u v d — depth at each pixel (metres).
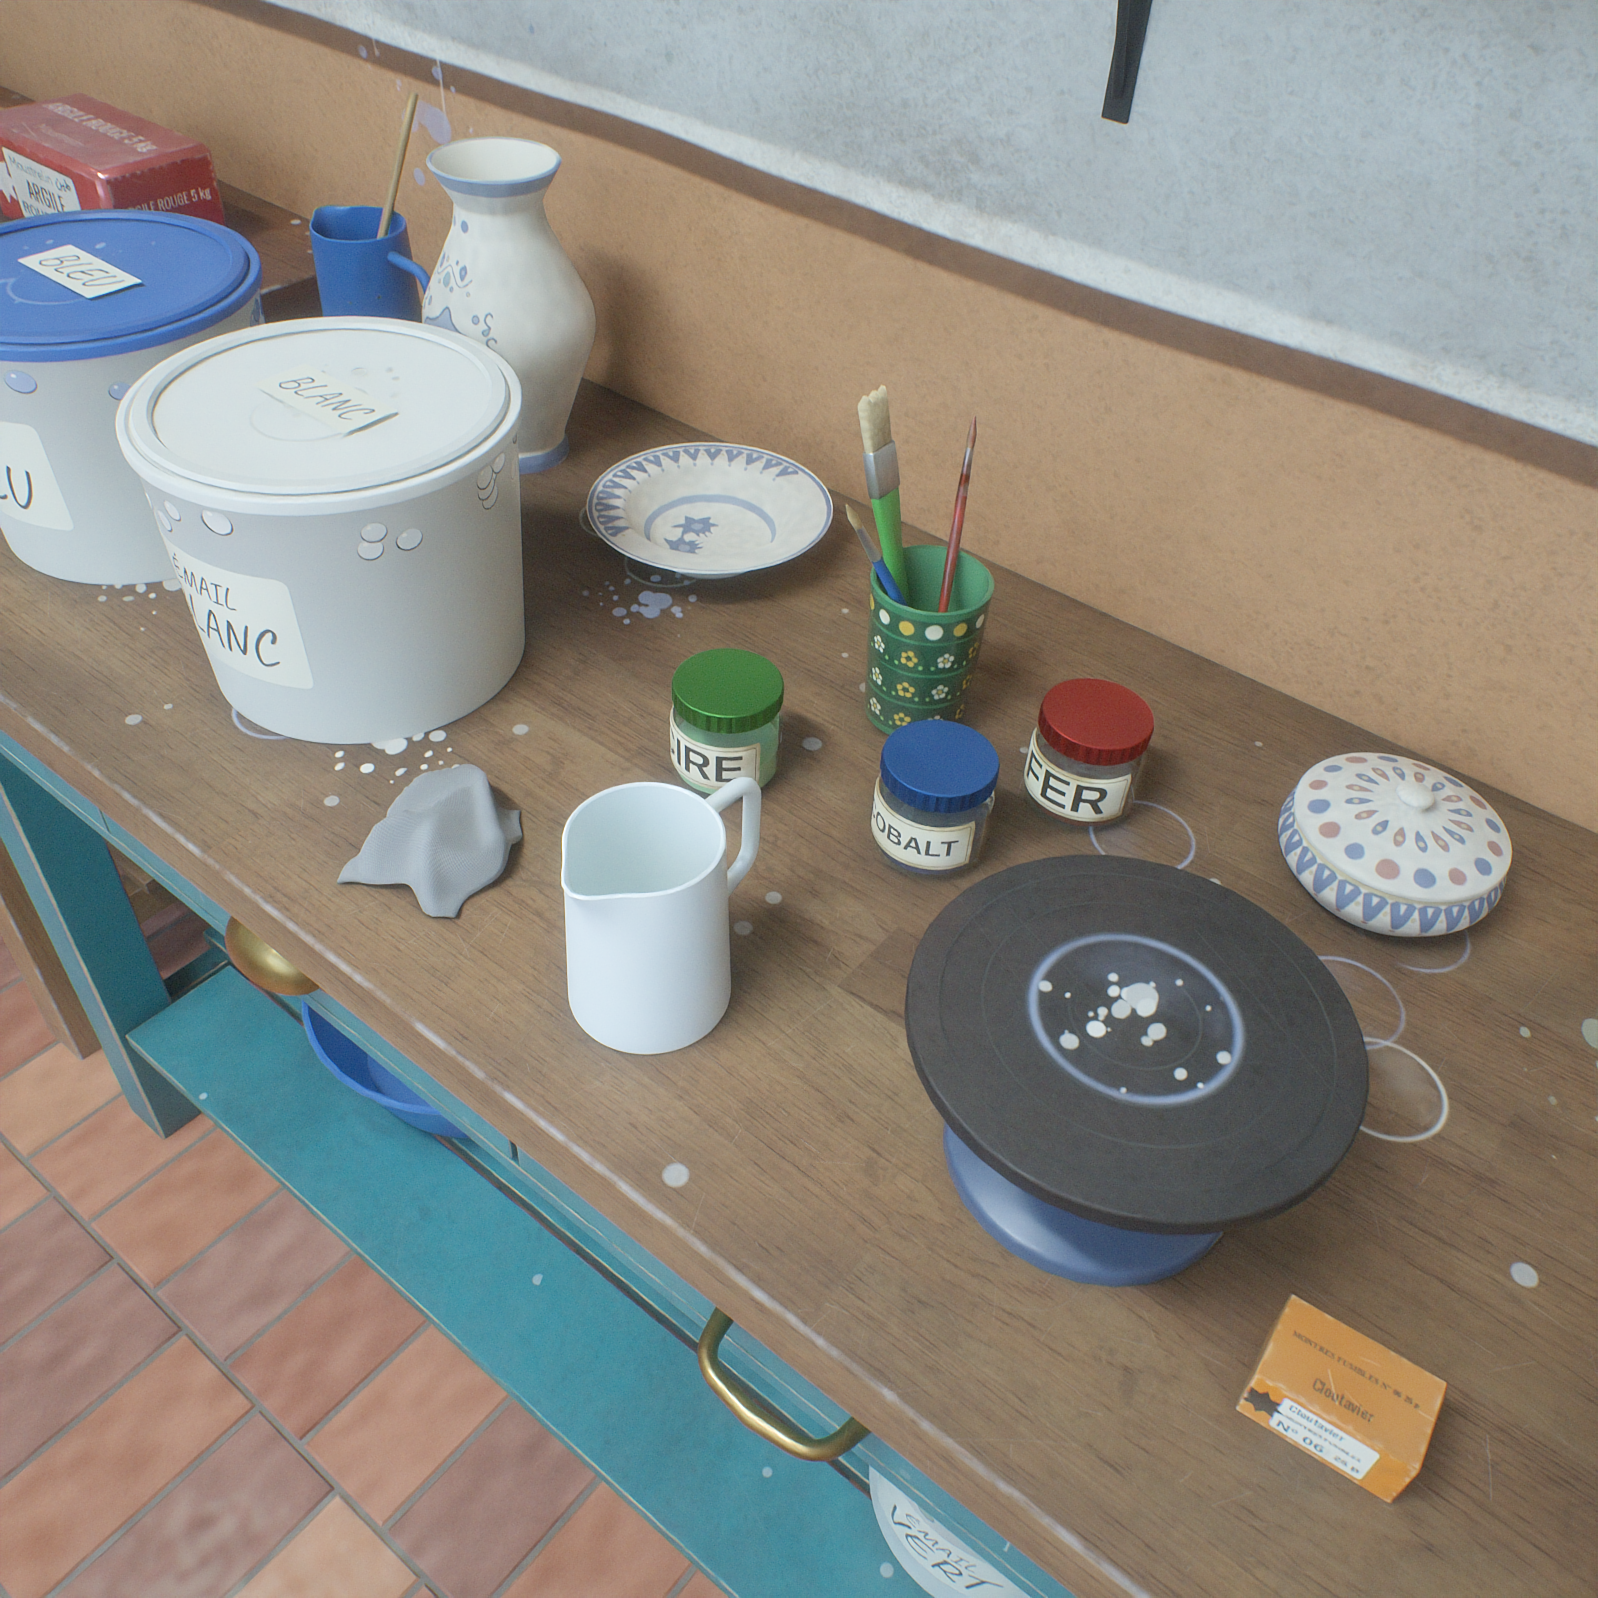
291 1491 1.284
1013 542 1.086
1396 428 0.853
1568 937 0.835
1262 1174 0.576
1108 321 0.937
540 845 0.849
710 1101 0.719
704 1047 0.744
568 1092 0.719
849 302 1.065
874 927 0.814
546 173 1.018
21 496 0.975
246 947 0.917
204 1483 1.286
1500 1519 0.586
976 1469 0.592
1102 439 0.987
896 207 0.995
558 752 0.913
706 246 1.126
